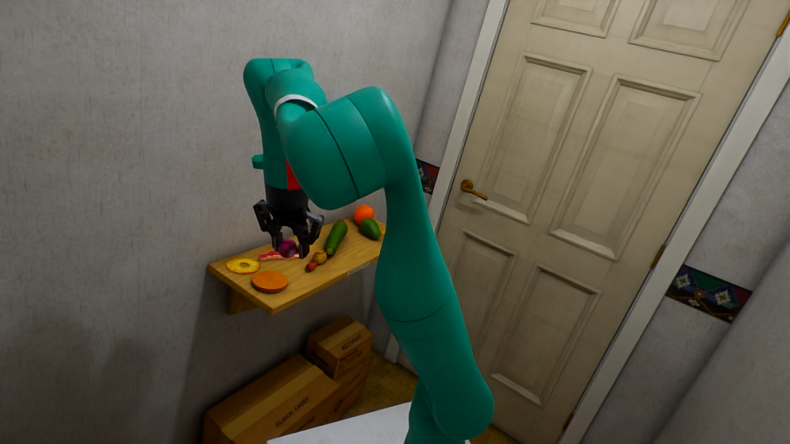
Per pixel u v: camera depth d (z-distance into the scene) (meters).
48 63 0.608
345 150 0.331
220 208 0.989
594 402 1.546
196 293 1.031
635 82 1.287
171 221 0.889
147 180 0.807
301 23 0.976
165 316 0.977
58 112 0.642
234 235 1.063
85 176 0.711
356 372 1.600
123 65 0.693
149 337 0.962
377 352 2.068
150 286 0.909
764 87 1.128
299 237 0.755
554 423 1.662
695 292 1.319
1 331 0.695
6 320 0.695
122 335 0.898
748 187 1.199
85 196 0.723
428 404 0.586
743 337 1.171
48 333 0.762
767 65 1.117
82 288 0.783
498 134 1.546
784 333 0.980
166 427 1.131
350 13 1.102
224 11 0.805
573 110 1.392
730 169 1.201
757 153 1.173
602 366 1.504
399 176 0.367
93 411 0.912
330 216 1.408
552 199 1.491
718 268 1.275
